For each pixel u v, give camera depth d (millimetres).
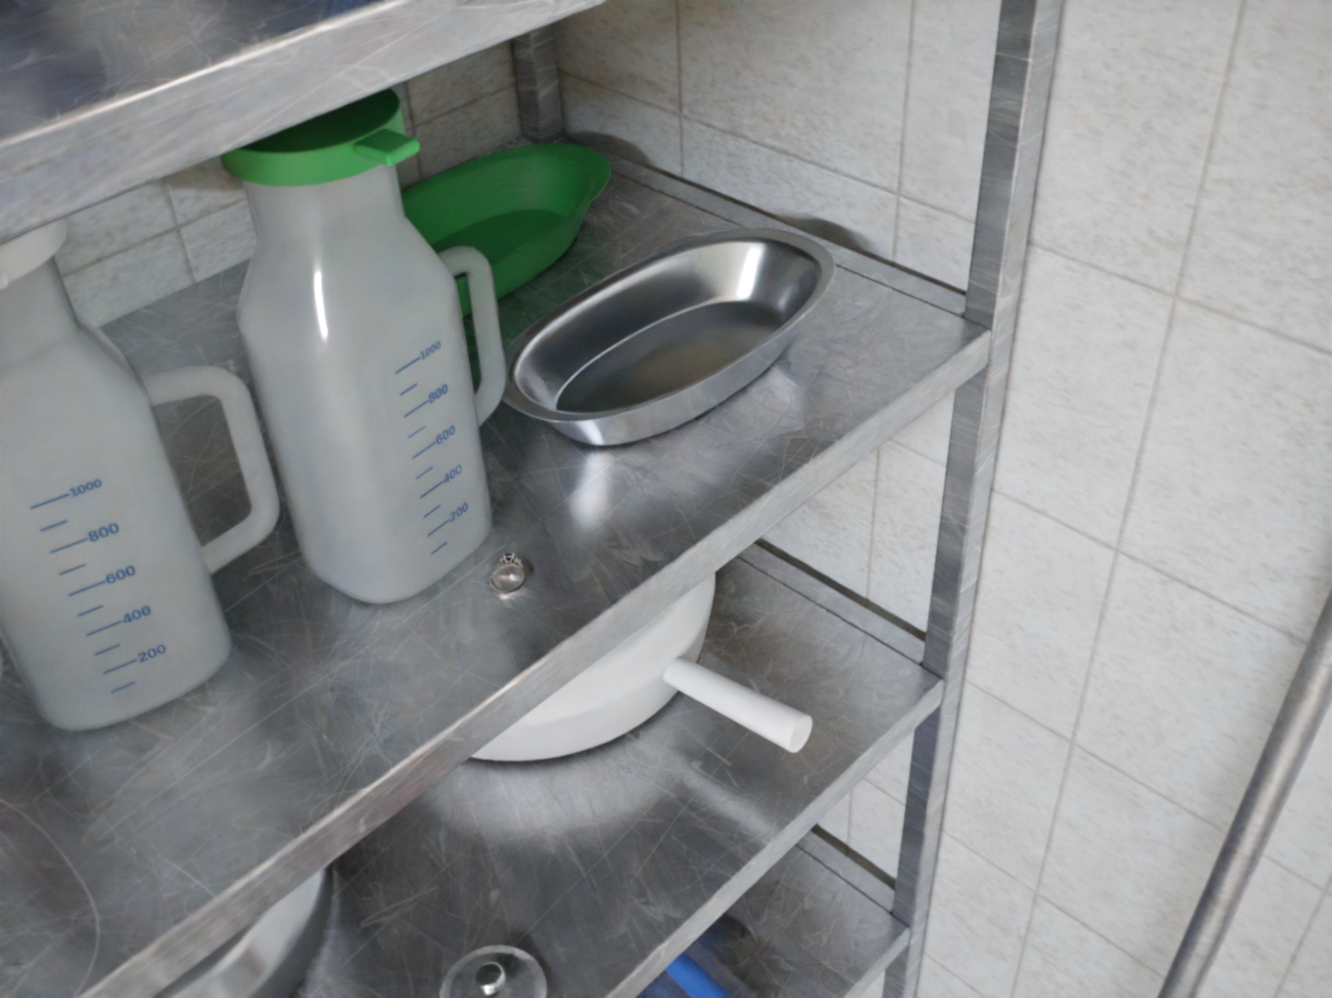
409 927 904
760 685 1058
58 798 593
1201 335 798
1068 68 774
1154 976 1121
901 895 1257
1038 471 940
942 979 1362
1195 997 901
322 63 421
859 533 1110
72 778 602
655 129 1045
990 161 792
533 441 779
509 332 869
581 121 1103
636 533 714
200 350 867
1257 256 749
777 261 868
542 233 888
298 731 618
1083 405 884
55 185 376
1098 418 881
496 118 1076
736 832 952
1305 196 713
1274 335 765
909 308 873
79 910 549
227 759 607
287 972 837
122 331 889
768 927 1278
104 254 882
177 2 435
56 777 603
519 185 983
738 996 1225
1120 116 766
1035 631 1020
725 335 849
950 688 1068
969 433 910
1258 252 747
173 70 391
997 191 798
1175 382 826
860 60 875
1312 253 726
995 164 790
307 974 880
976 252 831
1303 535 815
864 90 885
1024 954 1238
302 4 429
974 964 1306
